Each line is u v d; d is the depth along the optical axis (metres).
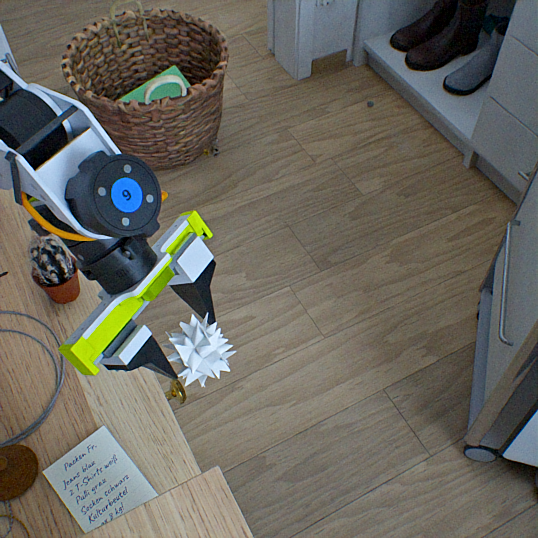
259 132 2.127
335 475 1.423
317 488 1.405
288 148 2.079
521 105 1.681
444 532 1.349
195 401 1.533
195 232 0.618
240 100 2.230
